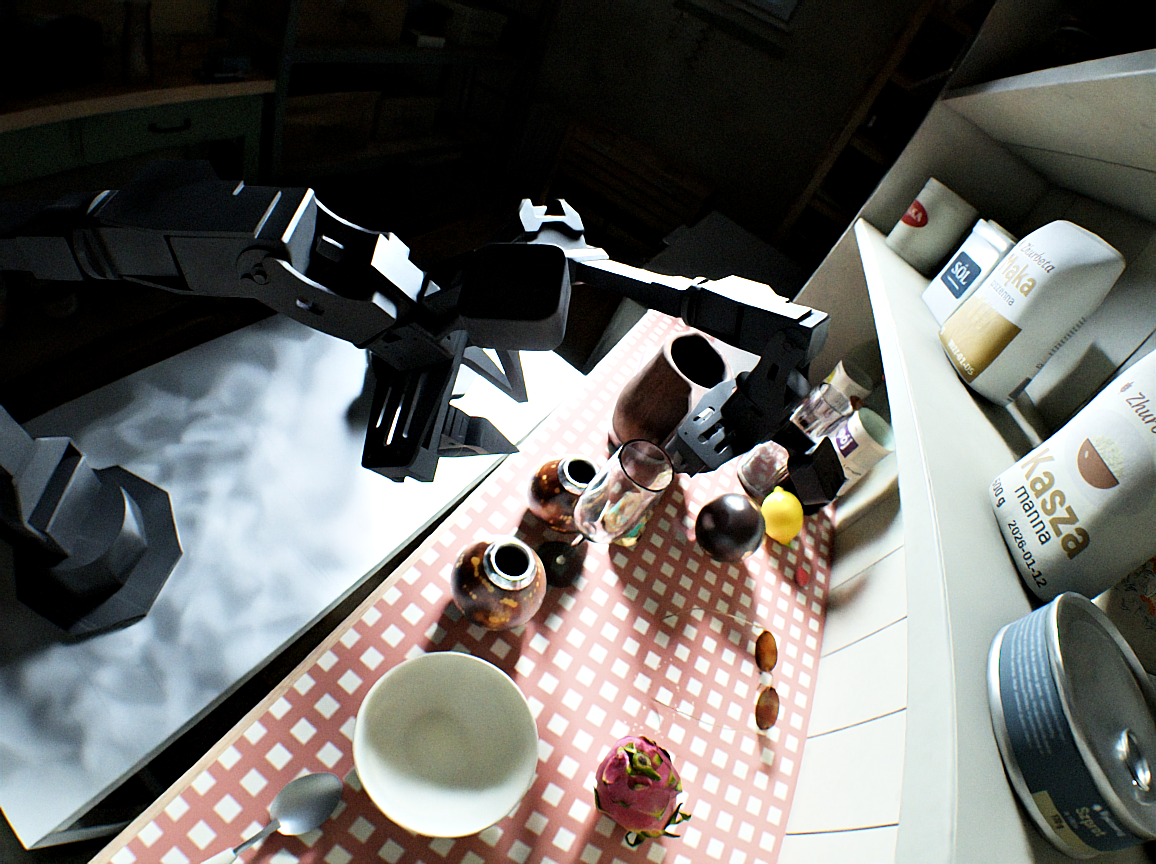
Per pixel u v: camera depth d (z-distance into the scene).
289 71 1.219
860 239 0.714
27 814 0.166
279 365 0.694
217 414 0.583
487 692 0.348
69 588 0.314
